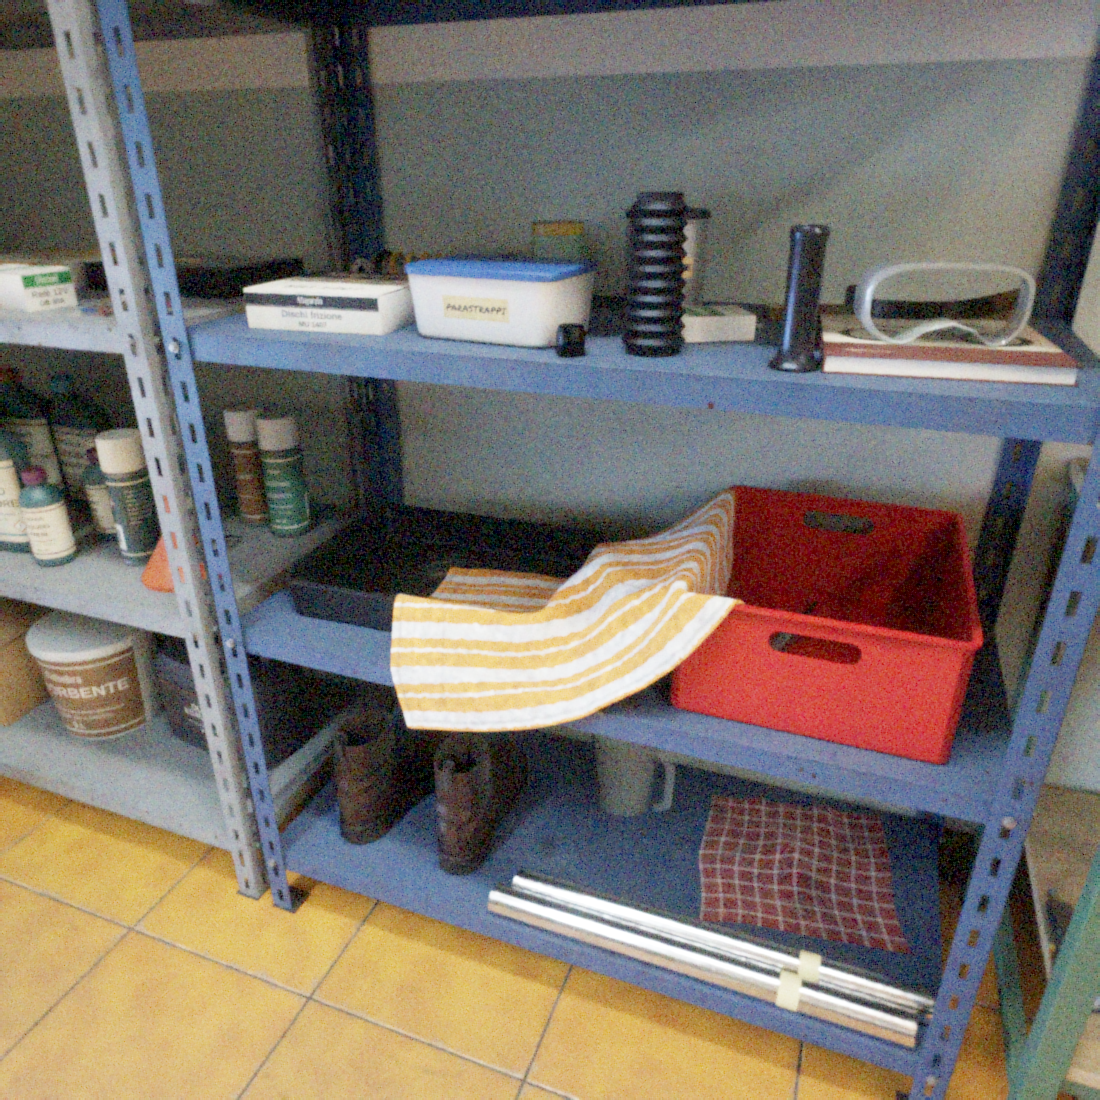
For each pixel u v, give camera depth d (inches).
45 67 55.54
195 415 39.66
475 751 51.46
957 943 35.92
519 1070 43.95
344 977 48.99
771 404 29.86
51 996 47.95
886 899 48.05
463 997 47.79
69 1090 43.10
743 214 43.72
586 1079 43.51
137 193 35.87
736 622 35.36
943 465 45.07
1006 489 44.41
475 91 46.16
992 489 44.66
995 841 33.34
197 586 44.64
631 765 58.78
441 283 34.83
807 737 36.43
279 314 38.20
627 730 38.00
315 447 59.98
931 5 37.51
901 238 41.55
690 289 40.42
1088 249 37.94
